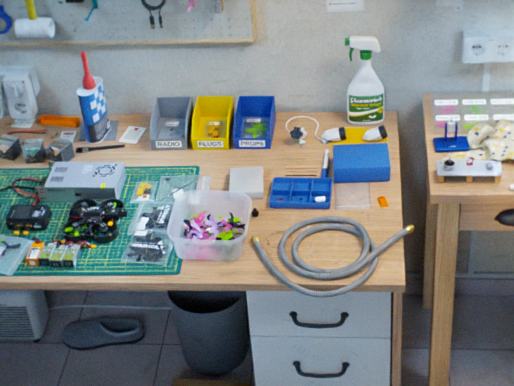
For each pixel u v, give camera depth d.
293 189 2.701
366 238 2.482
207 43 2.914
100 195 2.700
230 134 2.907
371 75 2.836
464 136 2.722
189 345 3.124
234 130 2.856
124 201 2.711
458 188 2.563
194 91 3.017
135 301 3.487
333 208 2.630
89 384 3.199
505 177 2.585
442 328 2.859
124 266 2.501
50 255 2.515
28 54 2.989
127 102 3.062
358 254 2.480
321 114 2.986
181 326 3.084
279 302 2.505
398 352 2.564
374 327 2.529
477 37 2.779
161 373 3.214
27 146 2.866
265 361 2.638
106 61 2.980
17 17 2.890
